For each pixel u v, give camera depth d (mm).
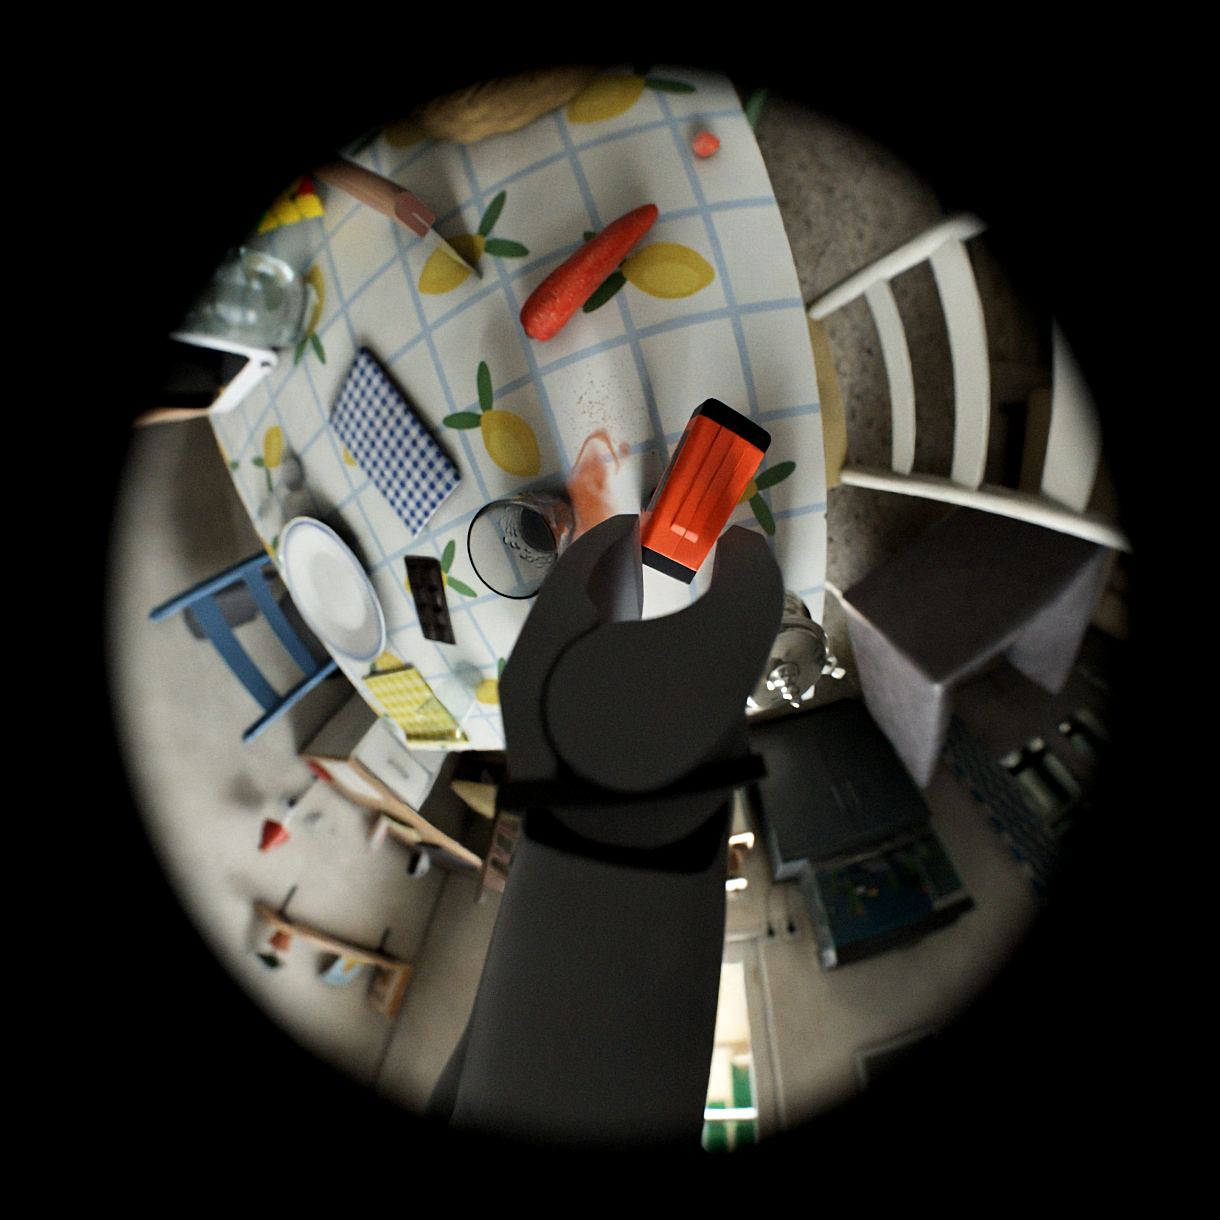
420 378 222
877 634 613
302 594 355
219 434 224
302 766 890
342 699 1200
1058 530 291
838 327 613
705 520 149
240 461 252
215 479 629
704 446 129
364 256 148
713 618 77
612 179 128
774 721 1491
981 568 439
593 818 58
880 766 983
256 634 813
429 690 448
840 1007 504
